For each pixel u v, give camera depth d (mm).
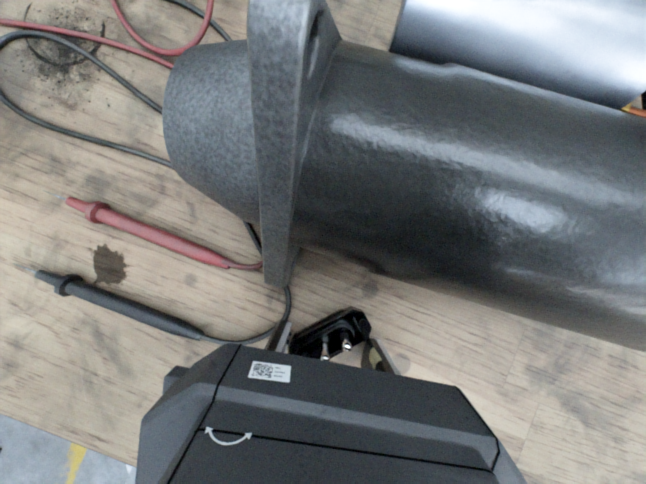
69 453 1050
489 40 90
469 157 72
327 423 69
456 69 81
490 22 87
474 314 164
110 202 165
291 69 52
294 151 68
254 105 60
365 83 75
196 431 60
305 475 54
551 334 164
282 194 82
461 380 163
